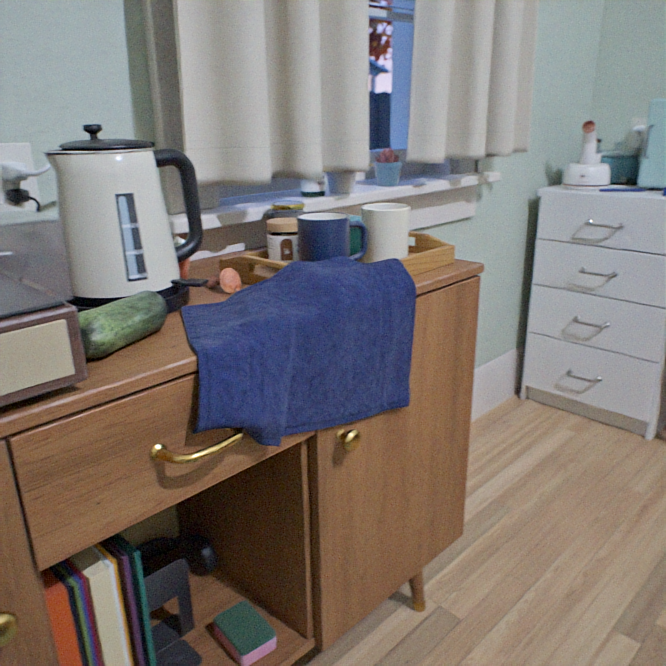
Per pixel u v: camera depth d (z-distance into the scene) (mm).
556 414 2125
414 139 1385
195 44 971
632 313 1865
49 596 668
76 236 775
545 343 2095
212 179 1038
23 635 609
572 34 1993
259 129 1002
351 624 1037
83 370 587
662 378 1875
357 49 1142
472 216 1820
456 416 1129
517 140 1673
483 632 1243
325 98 1186
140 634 787
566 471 1790
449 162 1678
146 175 788
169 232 841
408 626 1261
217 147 1020
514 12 1450
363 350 881
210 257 1152
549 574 1395
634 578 1379
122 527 663
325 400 840
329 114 1194
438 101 1352
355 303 851
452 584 1370
